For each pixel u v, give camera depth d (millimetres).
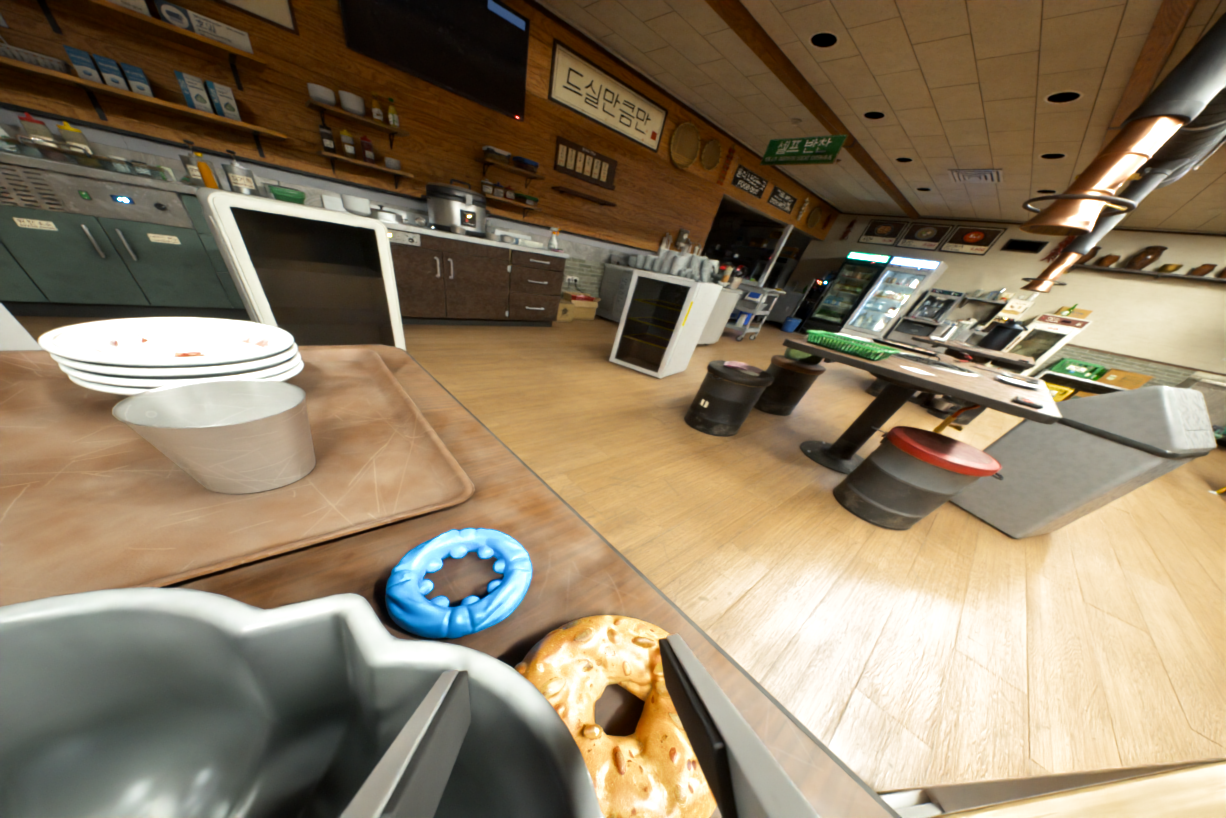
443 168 2673
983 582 1174
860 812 132
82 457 215
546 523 239
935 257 5768
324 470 243
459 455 292
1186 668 994
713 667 171
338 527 202
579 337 3344
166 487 206
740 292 3730
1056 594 1184
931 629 958
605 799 107
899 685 799
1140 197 2298
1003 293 5347
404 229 2252
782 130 3616
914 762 667
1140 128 980
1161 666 984
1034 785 431
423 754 53
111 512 186
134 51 1698
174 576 151
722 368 1682
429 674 82
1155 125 963
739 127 3746
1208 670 1001
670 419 1948
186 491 206
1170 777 285
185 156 1881
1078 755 731
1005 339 3157
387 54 2104
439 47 2208
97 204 1581
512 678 81
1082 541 1538
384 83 2227
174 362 231
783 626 884
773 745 147
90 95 1700
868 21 2009
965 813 241
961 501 1600
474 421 347
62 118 1699
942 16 1880
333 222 1365
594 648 149
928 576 1151
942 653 896
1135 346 4646
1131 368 4717
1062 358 4940
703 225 4645
